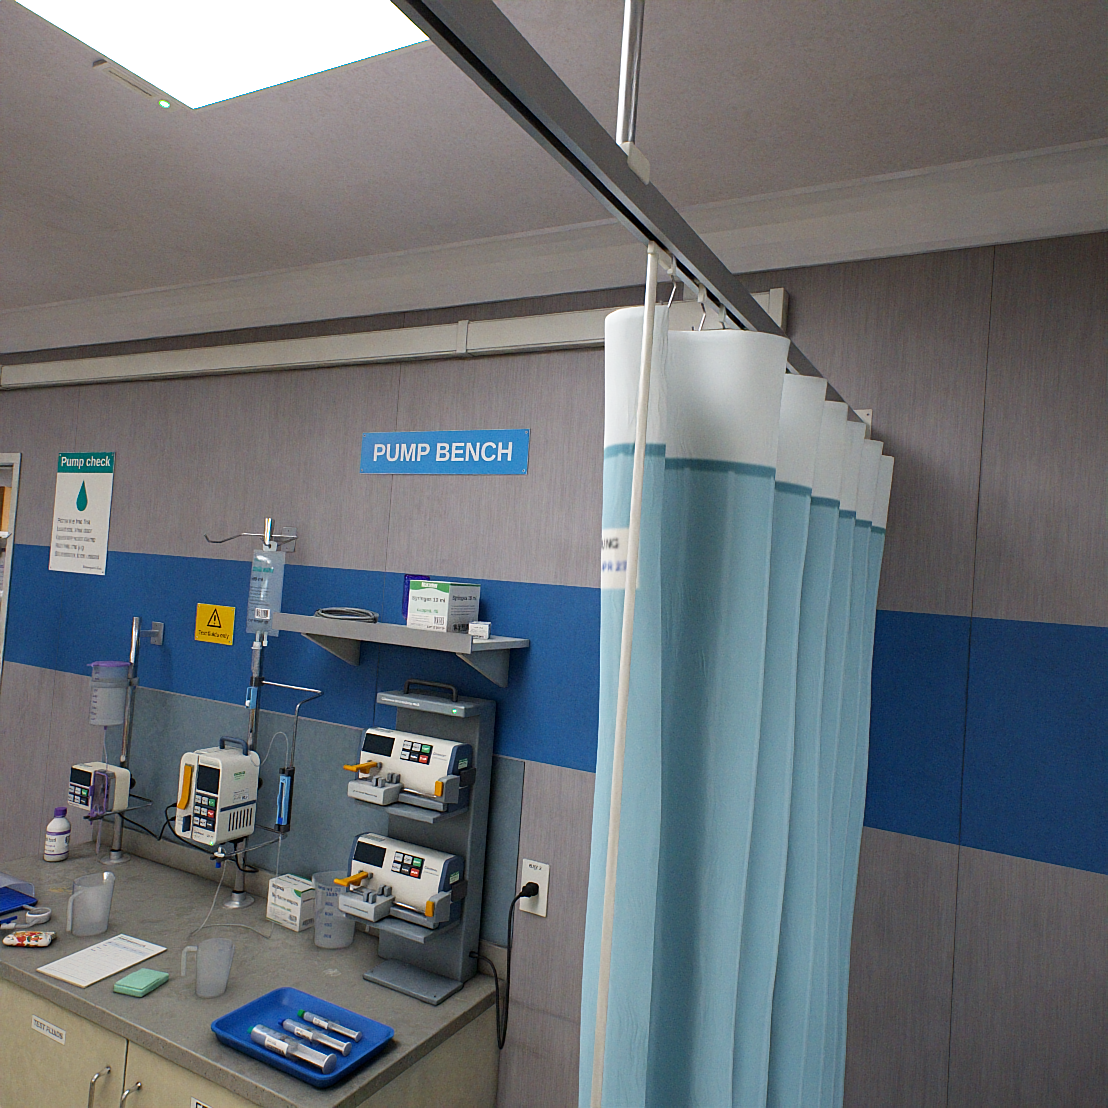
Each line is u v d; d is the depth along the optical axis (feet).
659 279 6.187
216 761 7.070
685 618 2.922
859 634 4.665
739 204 5.585
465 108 4.740
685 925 2.854
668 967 2.893
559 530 6.512
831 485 3.789
